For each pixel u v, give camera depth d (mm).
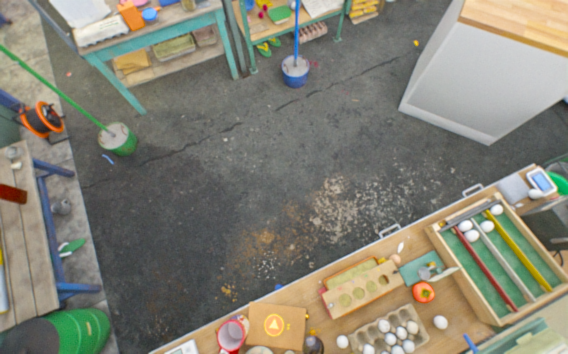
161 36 1836
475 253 1140
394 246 1239
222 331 1033
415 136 2316
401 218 2103
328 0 2305
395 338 1082
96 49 1700
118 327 1879
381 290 1093
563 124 2346
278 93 2451
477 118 2089
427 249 1235
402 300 1170
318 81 2489
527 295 1082
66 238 2064
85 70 2535
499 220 1224
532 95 1737
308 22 2288
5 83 2493
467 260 1163
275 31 2235
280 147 2289
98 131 2341
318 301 1170
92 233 2076
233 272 1986
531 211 1236
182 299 1932
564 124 2346
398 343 1074
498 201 1220
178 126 2353
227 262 2008
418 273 1075
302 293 1180
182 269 1994
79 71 2532
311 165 2239
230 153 2274
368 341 1086
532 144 2290
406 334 1080
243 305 1919
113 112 2397
